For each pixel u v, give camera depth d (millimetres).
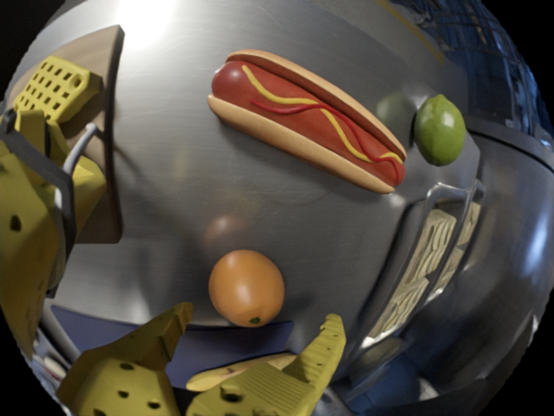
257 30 91
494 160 255
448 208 216
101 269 109
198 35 82
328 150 102
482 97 1315
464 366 219
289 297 180
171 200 114
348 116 108
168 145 102
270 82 80
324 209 155
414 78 140
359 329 240
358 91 128
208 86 97
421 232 157
